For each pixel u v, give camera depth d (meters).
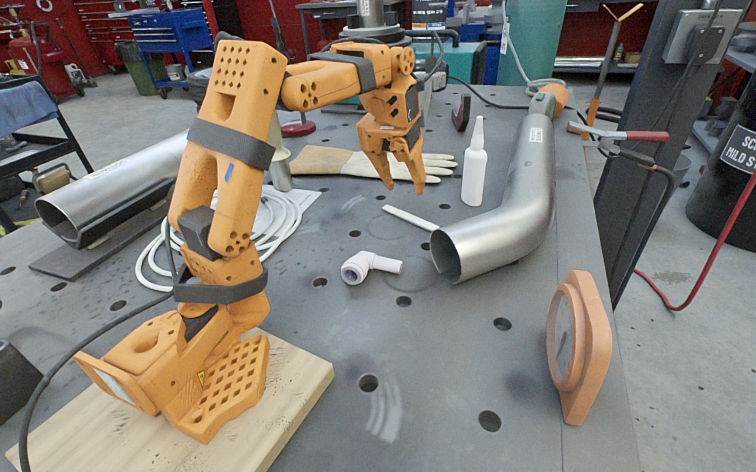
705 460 1.026
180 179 0.265
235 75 0.241
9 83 1.598
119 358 0.233
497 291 0.387
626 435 0.263
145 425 0.270
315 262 0.444
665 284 1.581
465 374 0.310
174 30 4.077
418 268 0.424
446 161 0.630
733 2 0.823
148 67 4.501
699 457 1.033
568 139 0.706
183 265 0.282
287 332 0.358
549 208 0.422
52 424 0.275
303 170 0.633
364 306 0.380
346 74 0.288
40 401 0.312
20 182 2.223
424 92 0.404
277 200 0.564
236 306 0.305
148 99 4.780
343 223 0.511
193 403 0.264
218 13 5.189
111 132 3.739
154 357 0.233
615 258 1.272
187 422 0.254
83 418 0.278
